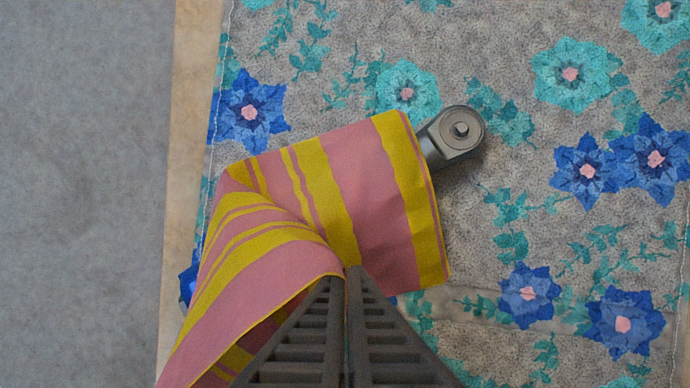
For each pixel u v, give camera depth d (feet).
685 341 1.060
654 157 1.063
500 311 1.066
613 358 1.052
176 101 1.133
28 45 3.828
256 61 1.114
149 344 3.698
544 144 1.076
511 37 1.087
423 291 1.075
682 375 1.057
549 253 1.067
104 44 3.799
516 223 1.072
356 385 0.301
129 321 3.712
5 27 3.843
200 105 1.130
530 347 1.060
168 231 1.123
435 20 1.097
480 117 0.985
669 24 1.072
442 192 1.083
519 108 1.081
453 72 1.091
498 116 1.083
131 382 3.694
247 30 1.117
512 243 1.071
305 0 1.113
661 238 1.056
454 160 0.988
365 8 1.106
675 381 1.043
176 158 1.129
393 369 0.322
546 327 1.061
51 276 3.753
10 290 3.765
